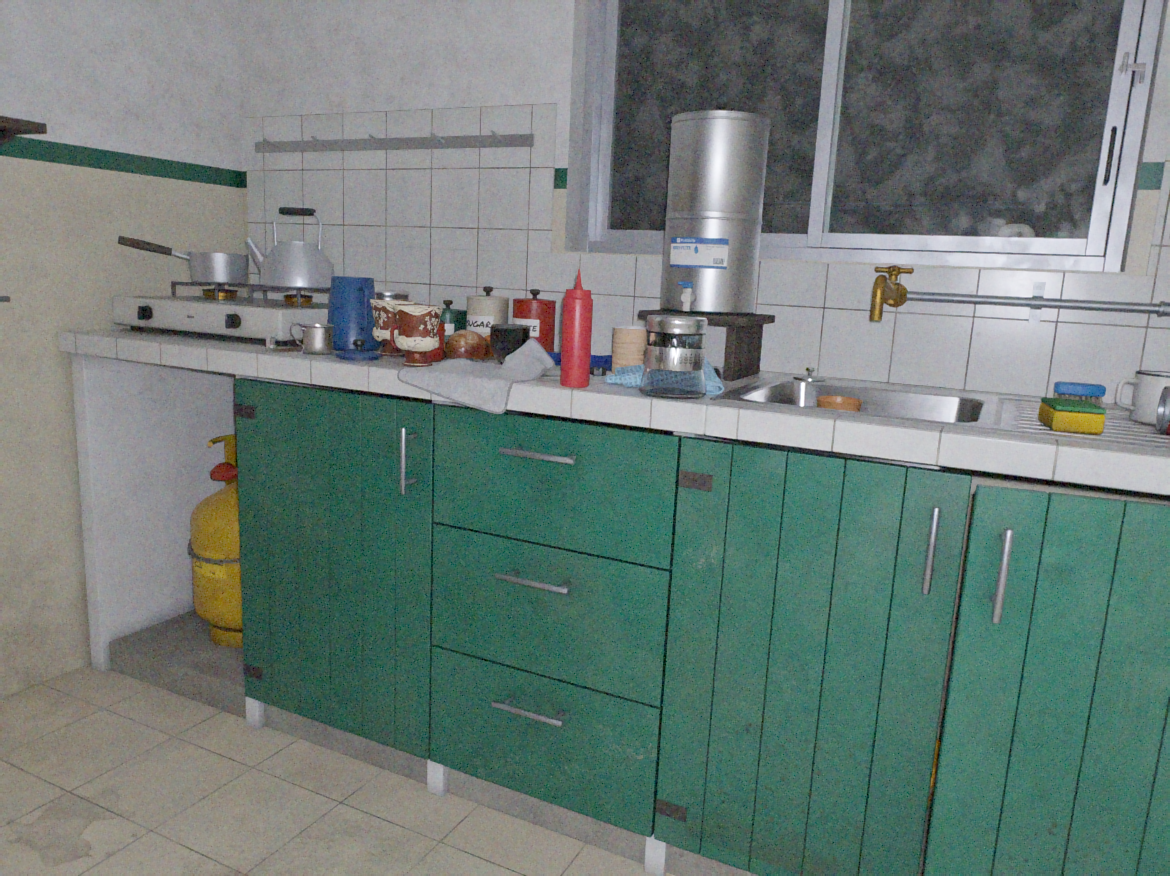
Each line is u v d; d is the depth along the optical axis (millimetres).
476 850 1656
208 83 2432
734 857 1506
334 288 1944
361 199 2380
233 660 2213
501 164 2171
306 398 1788
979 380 1758
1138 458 1138
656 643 1510
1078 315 1664
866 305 1834
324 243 2462
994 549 1182
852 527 1328
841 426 1303
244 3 2472
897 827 1368
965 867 1268
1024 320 1706
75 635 2281
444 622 1715
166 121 2330
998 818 1242
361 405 1729
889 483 1294
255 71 2492
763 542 1396
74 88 2099
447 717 1749
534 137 2119
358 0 2299
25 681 2175
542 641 1617
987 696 1218
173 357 1933
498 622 1656
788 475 1361
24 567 2137
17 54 1974
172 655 2224
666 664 1508
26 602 2152
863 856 1400
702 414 1398
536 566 1598
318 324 1900
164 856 1599
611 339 2109
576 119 2112
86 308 2196
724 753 1484
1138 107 1638
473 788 1799
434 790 1821
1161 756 1163
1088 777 1196
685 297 1691
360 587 1801
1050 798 1216
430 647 1745
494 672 1678
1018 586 1181
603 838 1671
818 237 1941
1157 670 1147
